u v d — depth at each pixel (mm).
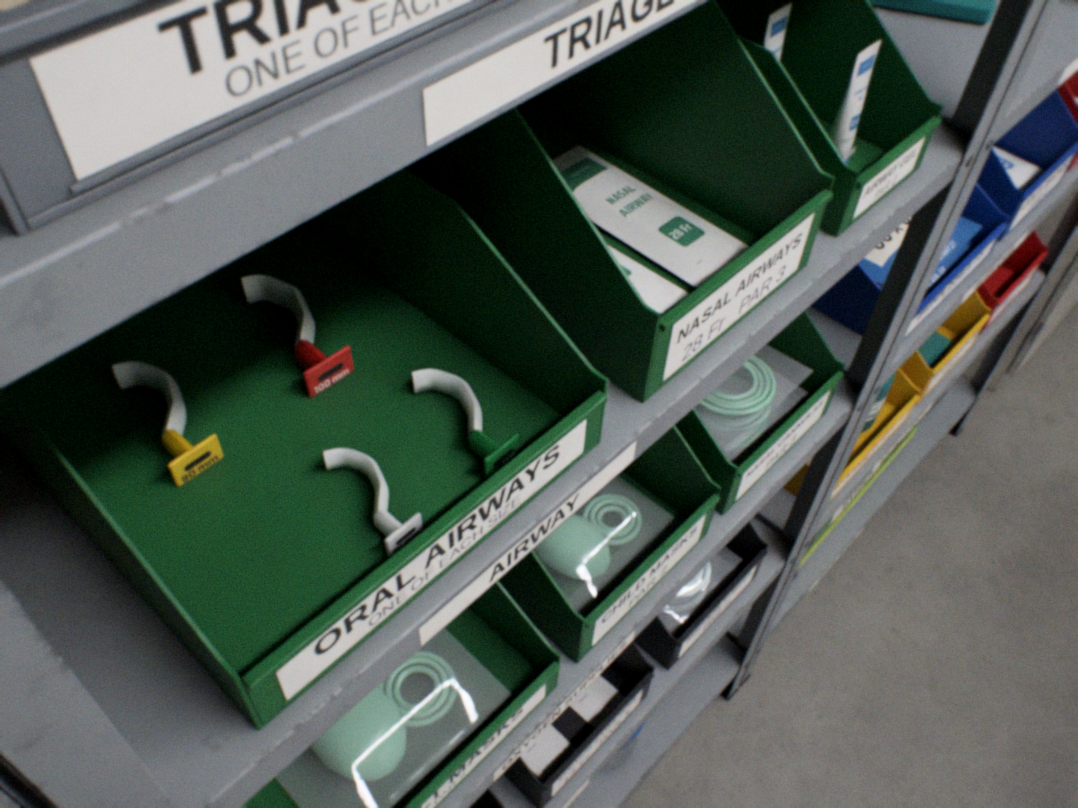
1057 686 1856
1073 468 2207
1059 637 1925
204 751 508
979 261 1325
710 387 719
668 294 712
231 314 715
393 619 562
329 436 643
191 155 284
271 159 289
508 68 346
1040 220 1442
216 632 548
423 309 721
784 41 893
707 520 1002
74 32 238
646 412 671
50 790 378
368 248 729
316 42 293
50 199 258
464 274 651
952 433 2258
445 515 544
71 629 551
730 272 655
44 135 247
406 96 317
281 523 597
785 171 738
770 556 1441
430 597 572
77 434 637
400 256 701
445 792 834
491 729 831
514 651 935
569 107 869
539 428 654
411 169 721
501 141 626
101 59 246
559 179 606
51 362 678
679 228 777
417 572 551
